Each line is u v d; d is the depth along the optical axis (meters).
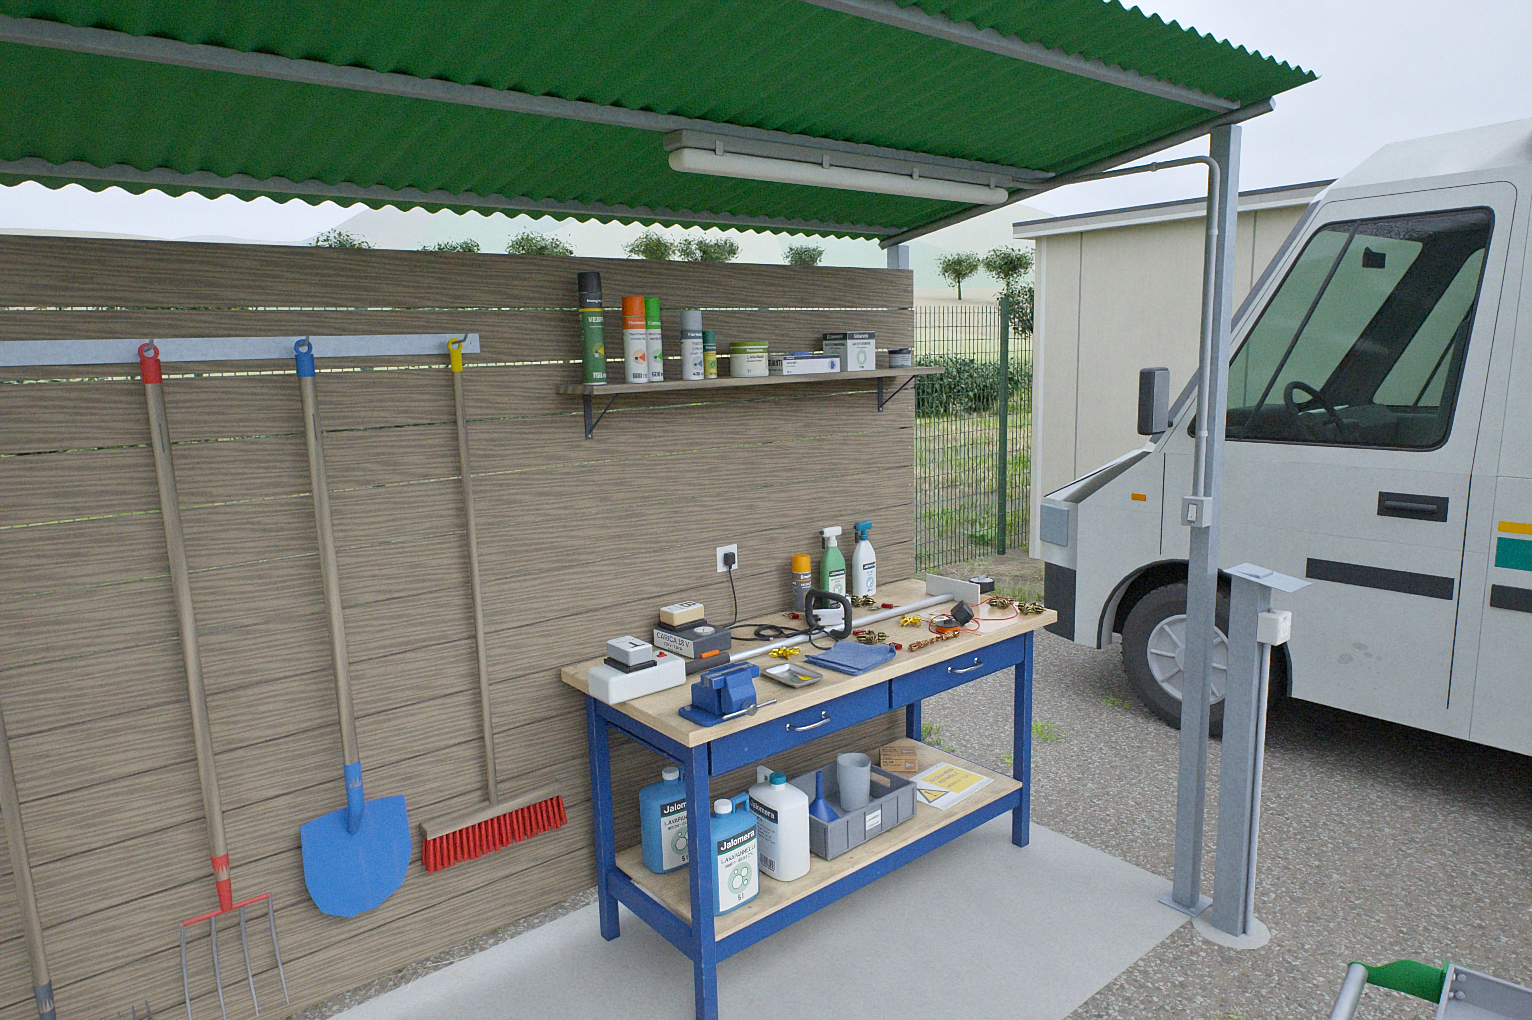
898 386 3.577
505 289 2.571
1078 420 7.301
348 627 2.415
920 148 2.628
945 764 3.469
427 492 2.502
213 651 2.228
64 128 1.810
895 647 2.867
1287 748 4.112
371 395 2.384
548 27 1.686
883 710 2.812
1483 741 3.398
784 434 3.252
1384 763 3.945
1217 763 3.989
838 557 3.361
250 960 2.360
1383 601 3.585
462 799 2.665
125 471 2.078
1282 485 3.809
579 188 2.578
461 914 2.704
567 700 2.840
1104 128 2.686
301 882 2.416
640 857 2.902
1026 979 2.677
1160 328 6.707
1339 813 3.549
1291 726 4.339
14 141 1.839
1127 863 3.248
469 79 1.831
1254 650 2.683
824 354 3.262
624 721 2.654
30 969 2.076
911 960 2.773
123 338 2.048
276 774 2.348
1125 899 3.042
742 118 2.244
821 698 2.563
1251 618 2.677
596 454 2.804
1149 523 4.267
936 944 2.843
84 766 2.094
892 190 2.609
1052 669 5.169
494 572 2.646
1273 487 3.836
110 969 2.181
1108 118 2.596
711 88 2.061
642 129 2.208
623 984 2.704
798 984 2.683
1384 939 2.812
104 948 2.159
